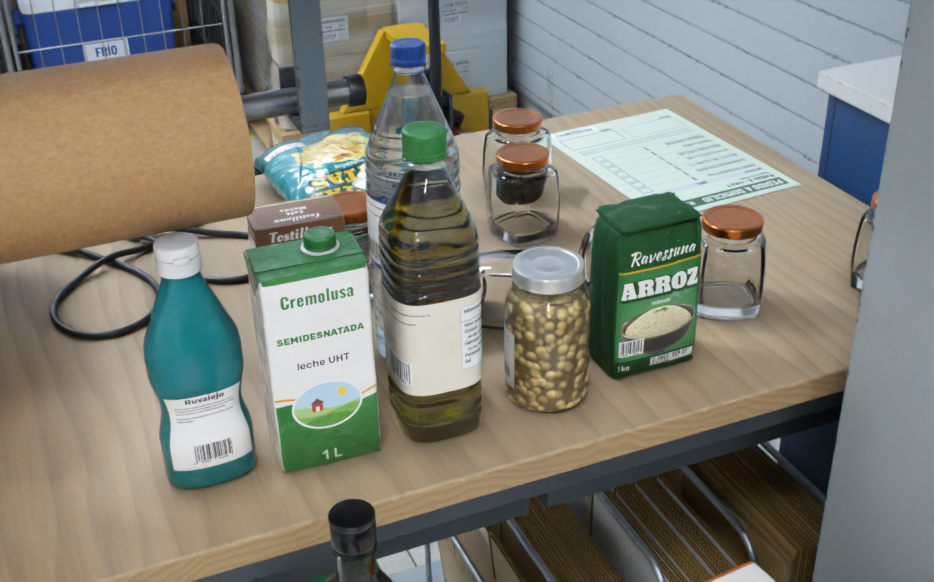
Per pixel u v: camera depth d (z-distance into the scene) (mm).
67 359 1184
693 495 1562
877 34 2284
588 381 1126
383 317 1032
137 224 890
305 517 968
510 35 3889
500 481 1025
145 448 1054
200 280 926
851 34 2351
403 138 936
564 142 1624
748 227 1169
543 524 1543
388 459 1031
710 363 1147
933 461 972
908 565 1032
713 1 2771
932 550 997
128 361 1178
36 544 948
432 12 3299
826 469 1756
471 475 1010
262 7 3592
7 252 863
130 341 1210
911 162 921
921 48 885
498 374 1140
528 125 1414
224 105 876
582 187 1500
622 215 1069
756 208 1435
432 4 3287
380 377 1141
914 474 998
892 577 1057
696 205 1444
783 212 1423
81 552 939
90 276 1332
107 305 1275
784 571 1410
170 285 916
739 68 2731
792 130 2595
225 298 1281
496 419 1077
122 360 1180
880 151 1497
